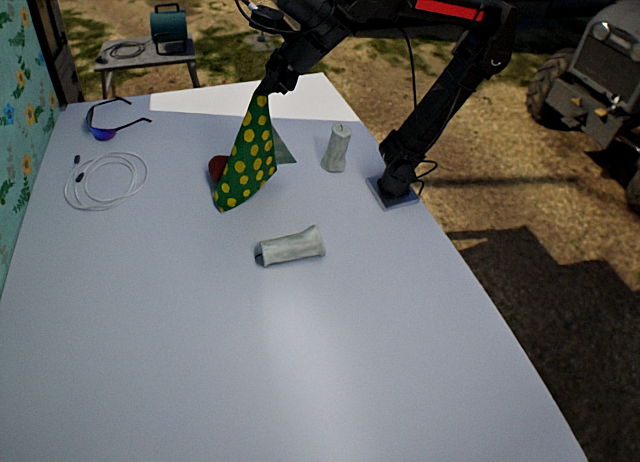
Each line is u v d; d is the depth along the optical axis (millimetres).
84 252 606
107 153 831
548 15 3919
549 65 1878
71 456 311
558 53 1875
